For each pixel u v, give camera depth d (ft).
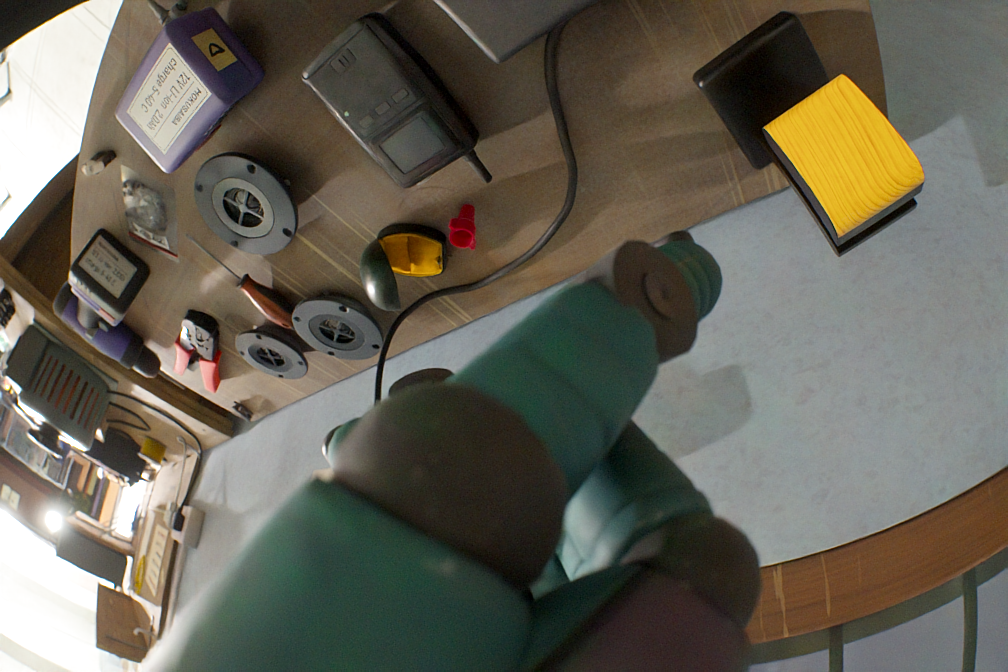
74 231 0.903
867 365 0.517
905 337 0.479
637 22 0.540
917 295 0.485
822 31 0.451
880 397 0.476
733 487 0.587
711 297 0.202
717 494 0.599
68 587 9.019
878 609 0.342
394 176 0.747
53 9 0.503
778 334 0.669
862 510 0.415
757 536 0.514
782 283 0.712
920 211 0.525
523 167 0.812
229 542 1.670
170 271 1.096
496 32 0.452
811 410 0.559
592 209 0.887
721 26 0.511
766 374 0.650
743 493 0.570
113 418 2.629
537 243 0.962
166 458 3.482
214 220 0.830
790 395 0.599
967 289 0.399
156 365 1.498
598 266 0.164
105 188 0.783
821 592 0.433
